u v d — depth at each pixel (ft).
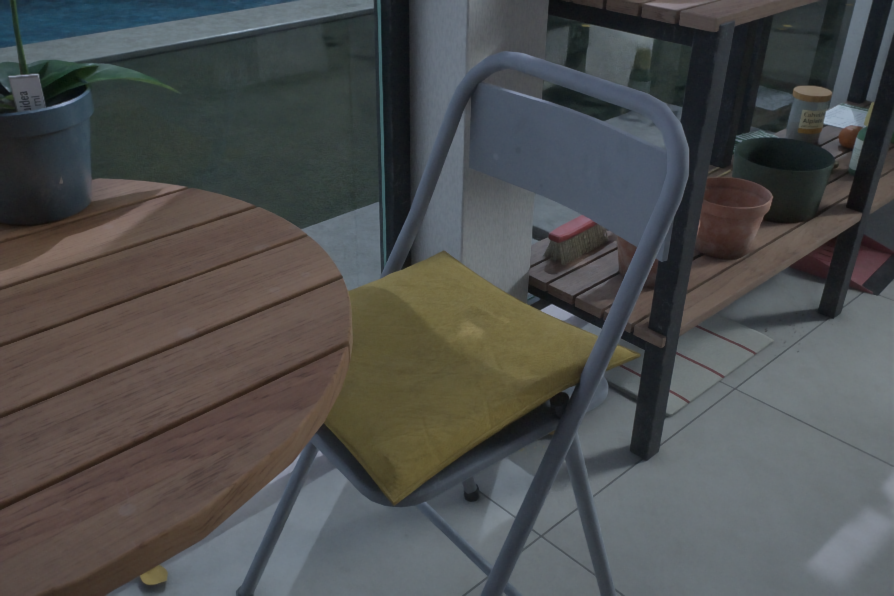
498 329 3.359
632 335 5.019
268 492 4.991
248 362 1.963
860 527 4.827
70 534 1.514
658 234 2.993
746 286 5.325
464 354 3.253
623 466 5.220
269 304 2.186
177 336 2.051
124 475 1.642
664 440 5.433
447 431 2.885
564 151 3.507
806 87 7.402
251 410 1.814
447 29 4.269
